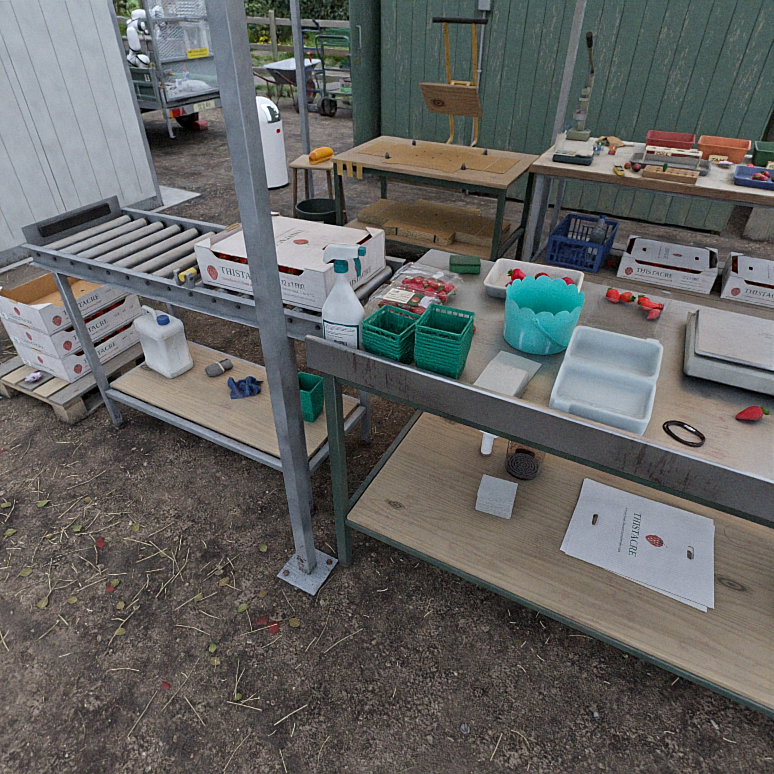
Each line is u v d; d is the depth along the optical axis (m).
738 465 0.917
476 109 3.133
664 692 1.482
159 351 2.173
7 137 3.434
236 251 1.527
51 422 2.374
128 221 2.169
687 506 1.666
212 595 1.711
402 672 1.521
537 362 1.257
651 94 3.856
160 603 1.688
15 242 3.662
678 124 3.878
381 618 1.650
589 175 2.540
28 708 1.443
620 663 1.546
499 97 4.346
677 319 1.423
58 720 1.419
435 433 1.931
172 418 2.073
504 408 1.076
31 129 3.546
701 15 3.503
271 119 4.705
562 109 3.114
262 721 1.420
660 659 1.308
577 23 2.861
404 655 1.559
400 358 1.186
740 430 1.071
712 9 3.463
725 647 1.313
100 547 1.850
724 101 3.684
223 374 2.280
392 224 3.314
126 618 1.648
